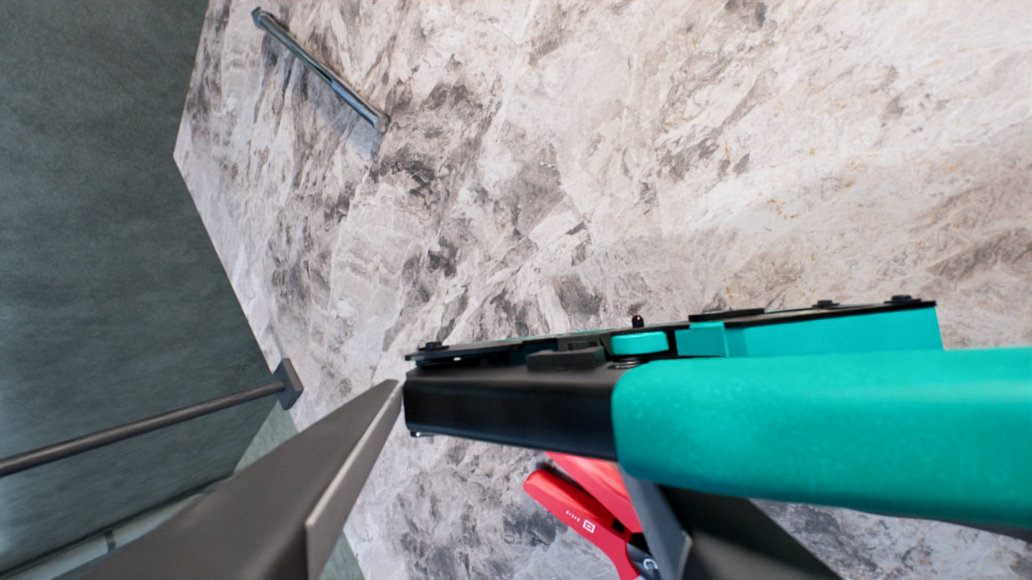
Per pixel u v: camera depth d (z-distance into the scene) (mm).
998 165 173
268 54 513
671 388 68
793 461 57
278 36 457
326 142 459
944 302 187
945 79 180
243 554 57
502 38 311
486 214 337
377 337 440
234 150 596
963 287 183
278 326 571
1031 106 167
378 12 388
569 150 288
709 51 232
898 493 51
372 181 418
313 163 479
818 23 203
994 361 53
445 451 395
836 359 64
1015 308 175
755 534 71
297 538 62
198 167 681
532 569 346
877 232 198
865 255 201
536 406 87
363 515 491
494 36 315
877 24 191
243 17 541
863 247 201
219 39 589
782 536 71
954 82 178
